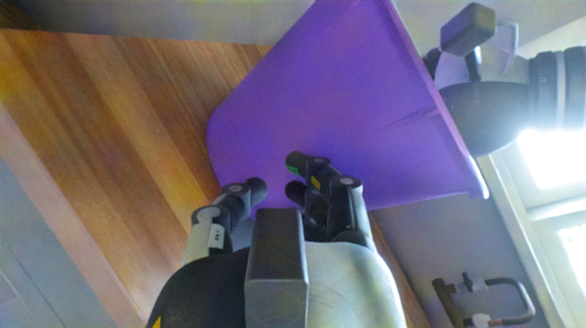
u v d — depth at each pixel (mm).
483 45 225
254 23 683
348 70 209
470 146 216
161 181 261
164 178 264
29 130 192
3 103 186
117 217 218
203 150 319
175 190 269
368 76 201
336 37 216
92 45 255
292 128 246
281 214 89
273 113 256
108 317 282
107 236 207
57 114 210
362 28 201
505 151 687
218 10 704
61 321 324
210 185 308
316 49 228
